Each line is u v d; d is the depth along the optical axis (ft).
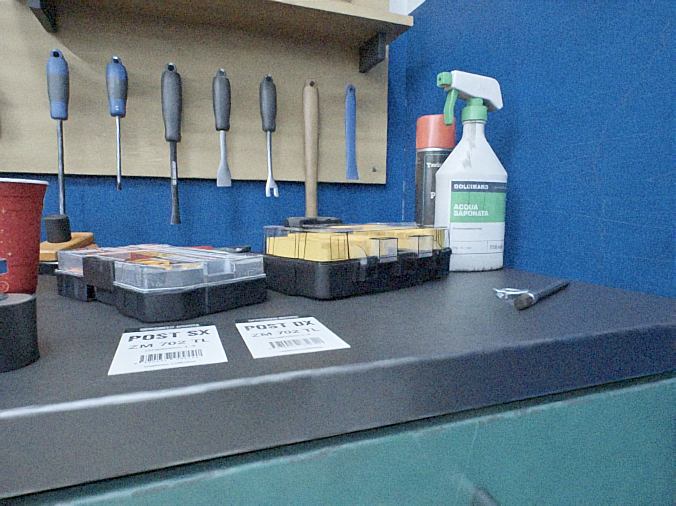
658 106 1.537
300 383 0.749
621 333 1.032
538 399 1.019
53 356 0.818
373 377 0.800
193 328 1.008
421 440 0.870
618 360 1.037
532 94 2.066
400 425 0.891
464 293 1.461
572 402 1.016
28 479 0.616
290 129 2.854
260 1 2.311
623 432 1.091
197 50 2.604
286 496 0.776
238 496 0.744
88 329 0.998
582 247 1.839
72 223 2.510
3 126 2.304
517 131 2.161
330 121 2.946
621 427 1.086
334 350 0.866
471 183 1.903
